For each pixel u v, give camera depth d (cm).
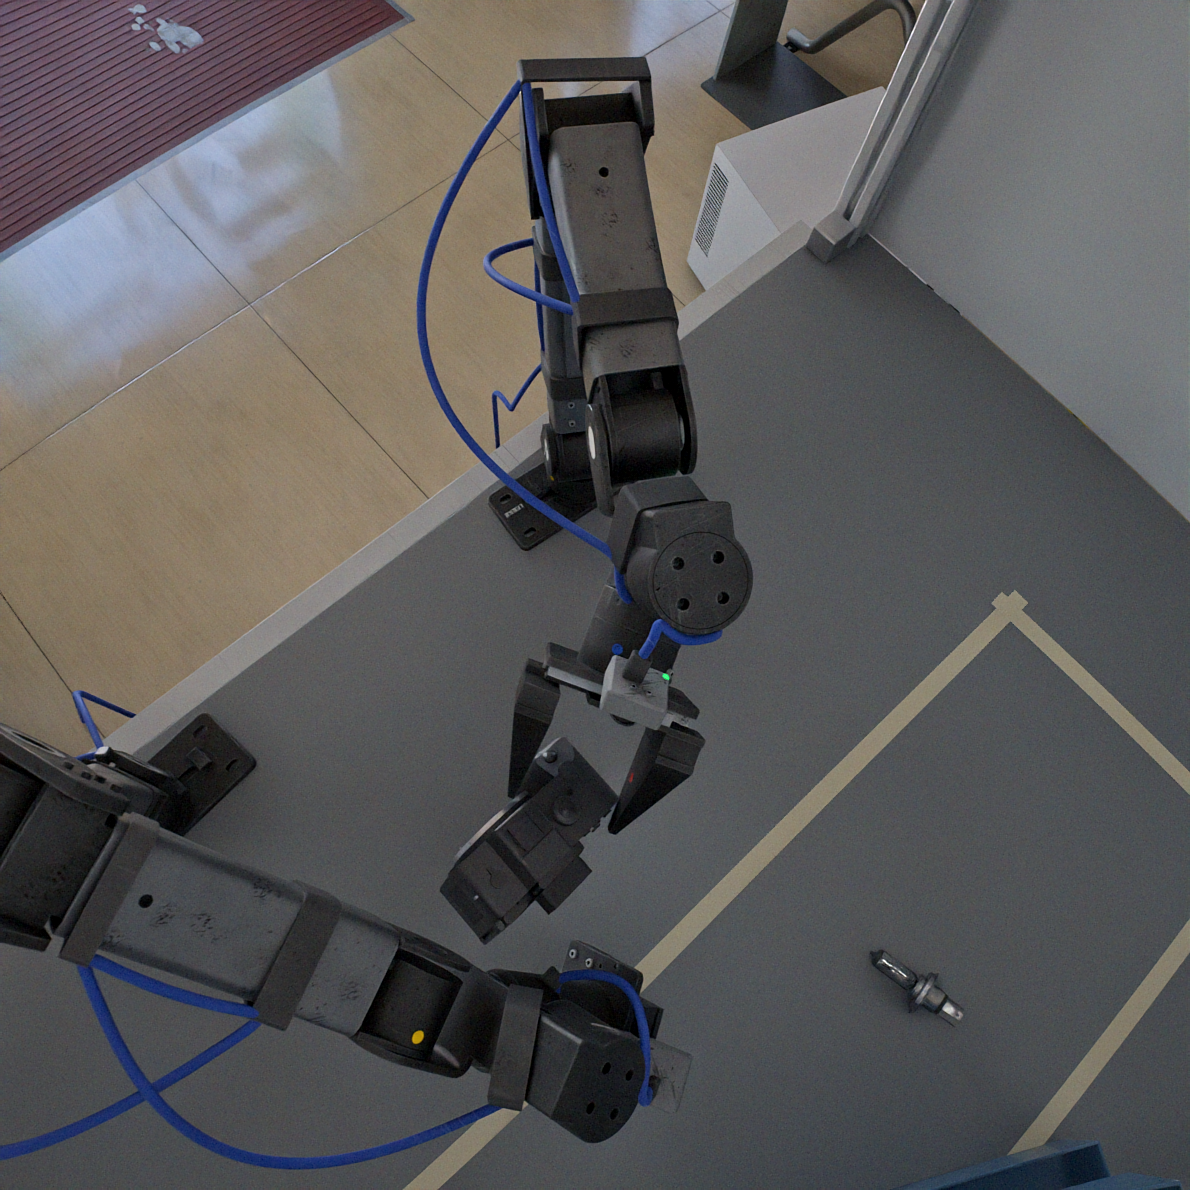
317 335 200.6
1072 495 97.9
